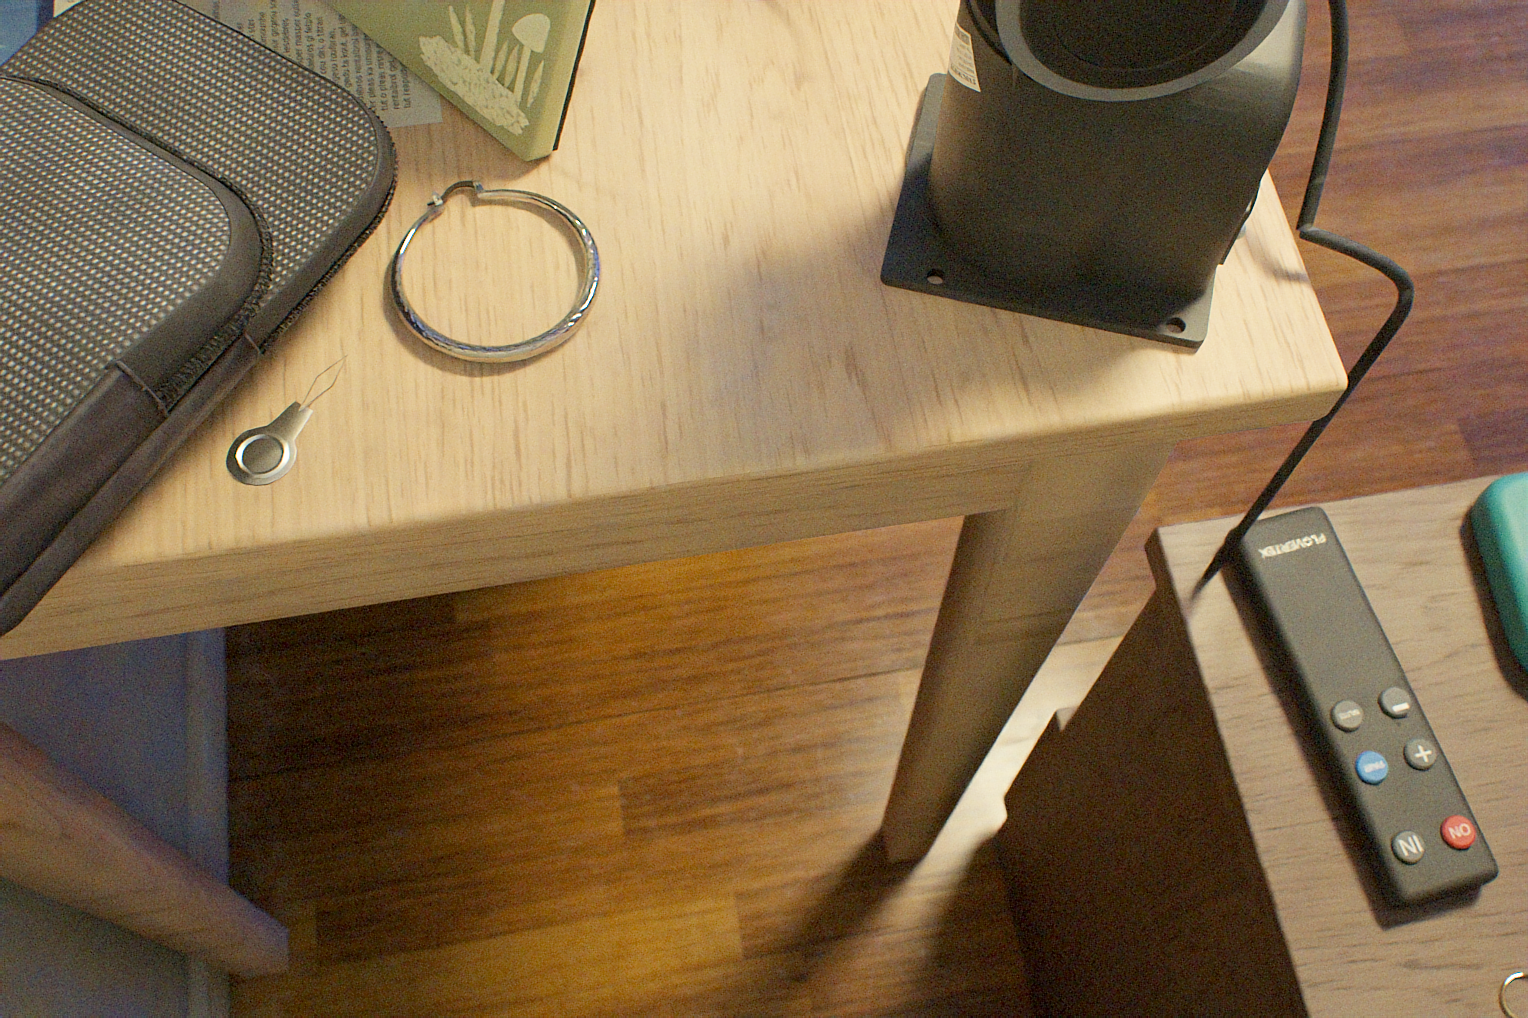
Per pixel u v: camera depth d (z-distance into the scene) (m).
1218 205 0.395
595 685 1.155
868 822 1.116
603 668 1.161
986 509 0.545
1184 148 0.378
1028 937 1.046
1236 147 0.374
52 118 0.388
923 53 0.475
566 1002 1.057
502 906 1.083
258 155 0.403
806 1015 1.058
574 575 1.194
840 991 1.065
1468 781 0.607
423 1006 1.053
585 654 1.166
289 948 1.067
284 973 1.060
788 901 1.090
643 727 1.142
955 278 0.434
